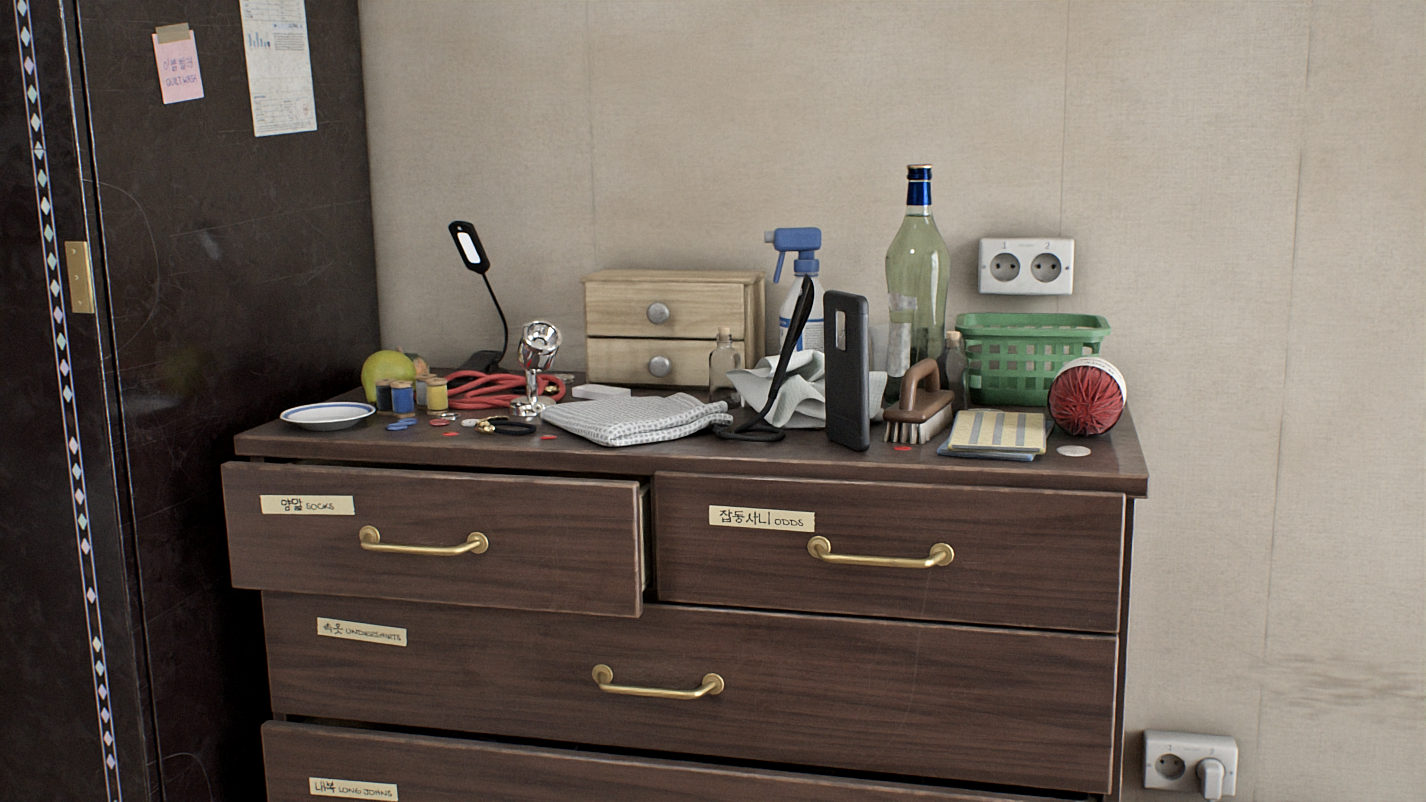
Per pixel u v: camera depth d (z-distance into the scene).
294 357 1.757
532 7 1.841
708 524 1.420
